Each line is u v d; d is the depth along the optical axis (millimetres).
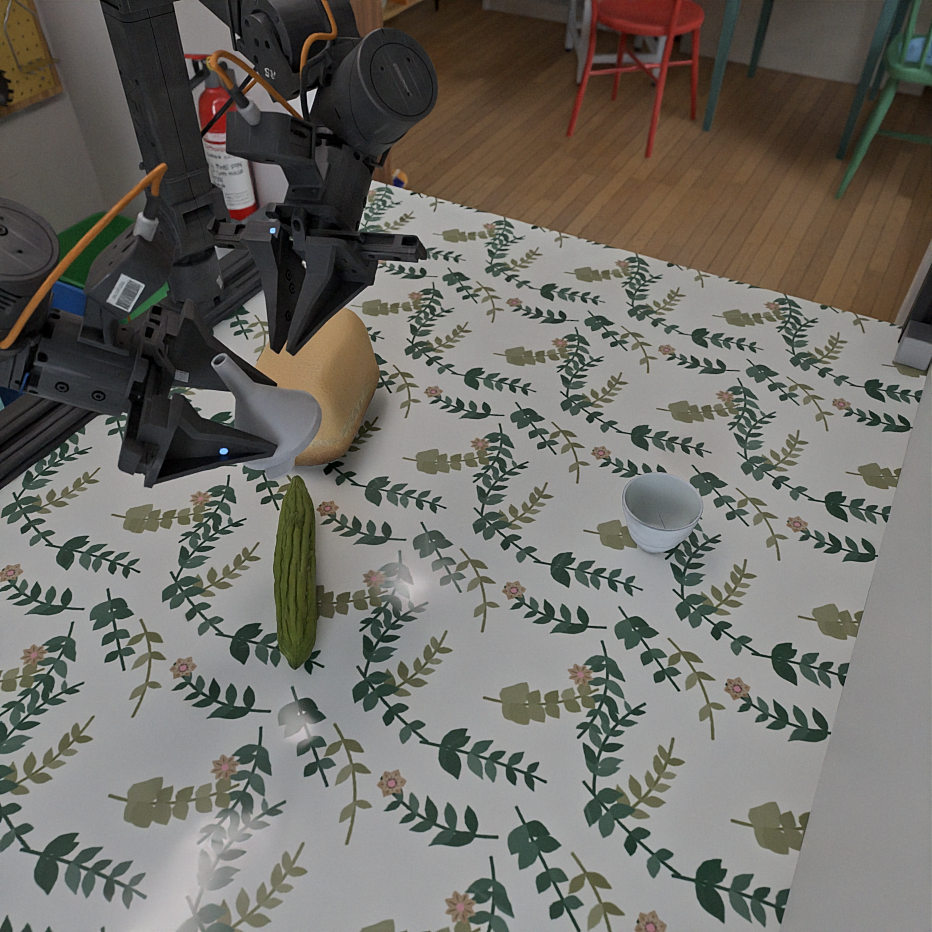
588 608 731
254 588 743
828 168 3273
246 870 576
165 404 519
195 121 847
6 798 610
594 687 677
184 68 810
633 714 660
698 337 1009
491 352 985
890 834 387
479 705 665
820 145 3416
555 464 855
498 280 1093
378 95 556
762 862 583
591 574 757
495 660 693
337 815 603
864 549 780
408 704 665
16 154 1906
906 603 559
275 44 591
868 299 2643
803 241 2888
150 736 644
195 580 748
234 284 1044
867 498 826
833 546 783
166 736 644
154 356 545
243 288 1038
